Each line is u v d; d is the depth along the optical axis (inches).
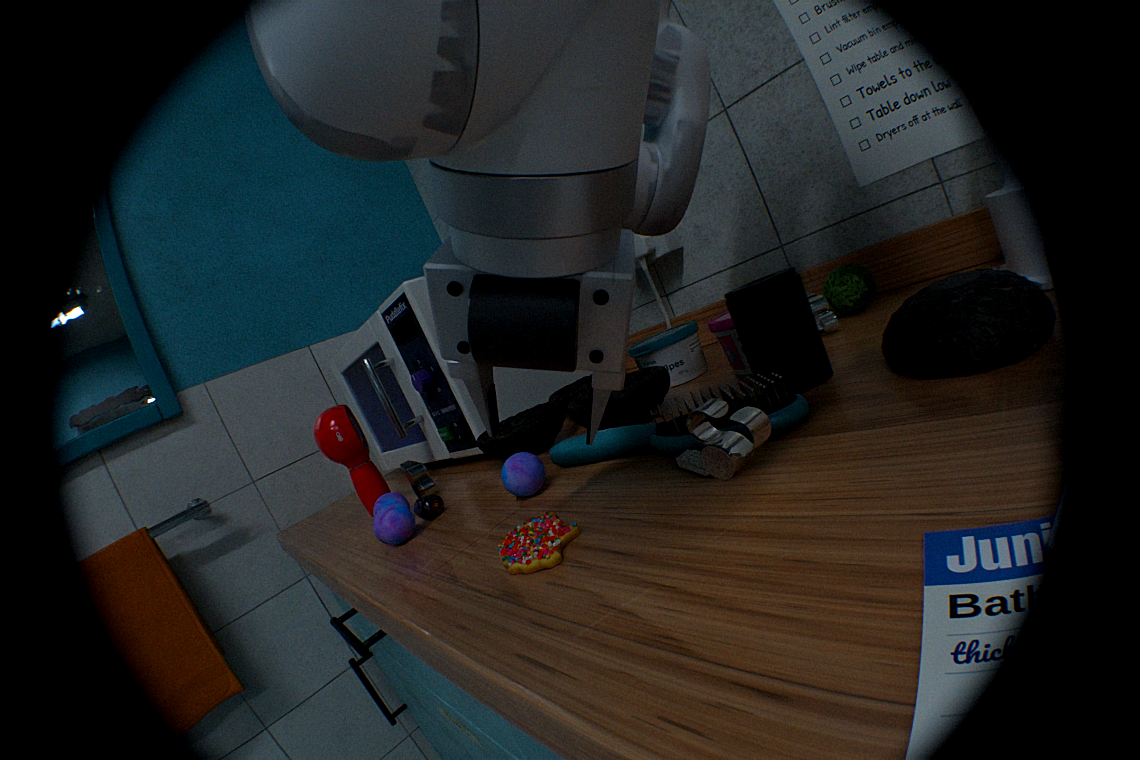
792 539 6.55
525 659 6.54
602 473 13.21
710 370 20.48
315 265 35.12
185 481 27.27
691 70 12.49
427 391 22.94
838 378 12.16
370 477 20.78
